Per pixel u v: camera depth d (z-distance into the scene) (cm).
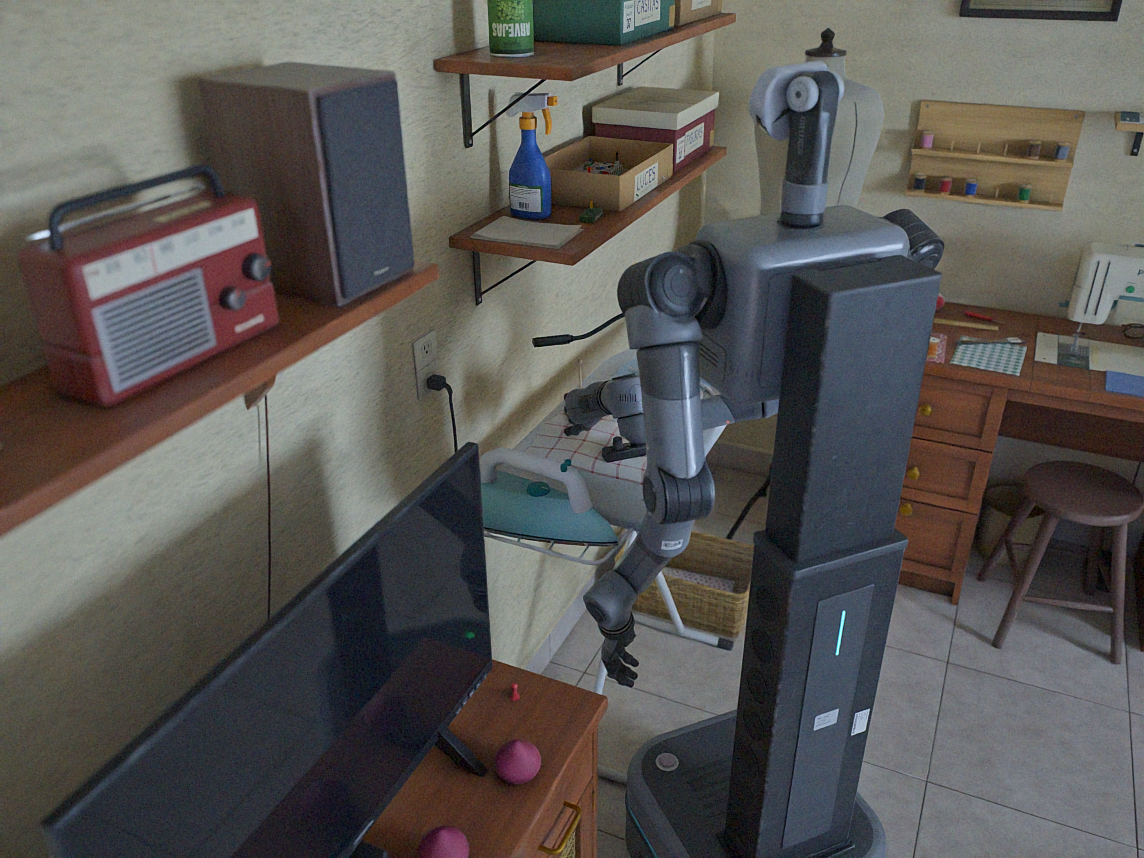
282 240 115.2
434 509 130.9
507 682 163.9
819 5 271.4
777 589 146.4
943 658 263.9
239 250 102.4
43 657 111.0
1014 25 254.0
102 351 90.4
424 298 169.9
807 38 276.5
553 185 188.2
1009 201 268.2
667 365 133.5
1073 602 259.0
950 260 287.5
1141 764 231.4
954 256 286.5
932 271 128.9
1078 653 265.4
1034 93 259.0
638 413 173.2
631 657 186.2
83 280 86.8
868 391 132.5
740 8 280.5
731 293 134.4
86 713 118.5
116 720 123.3
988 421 252.8
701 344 145.2
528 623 245.2
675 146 208.2
